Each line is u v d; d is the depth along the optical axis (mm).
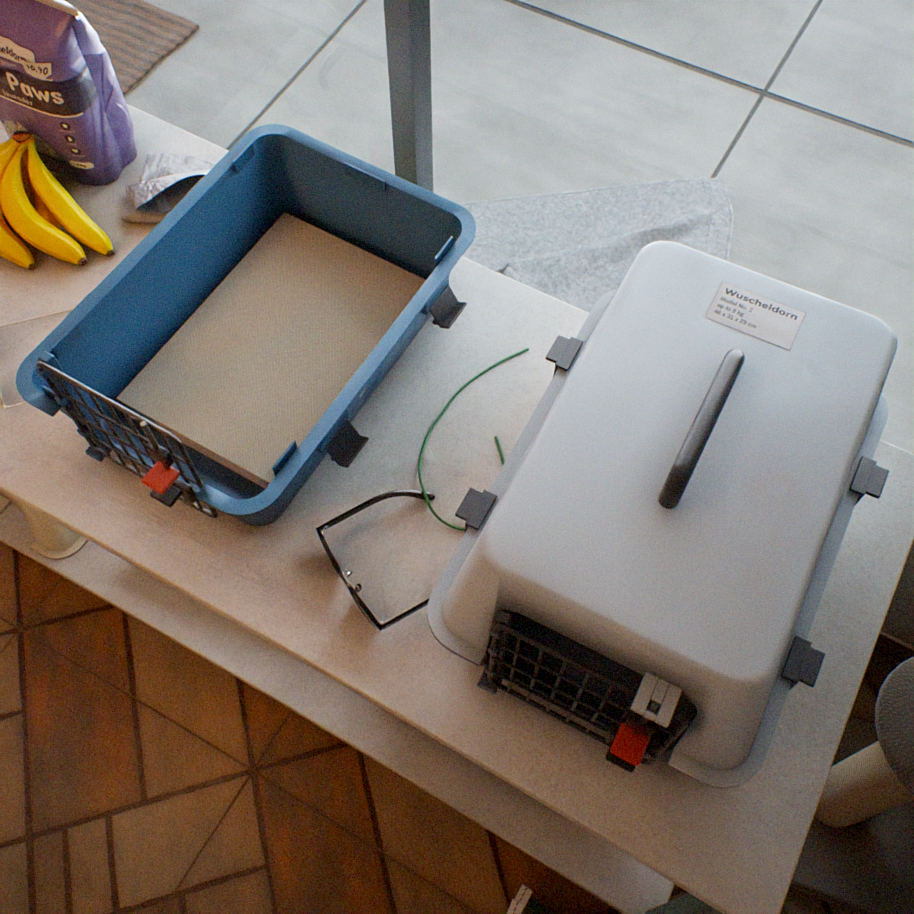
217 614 1665
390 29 1284
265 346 1246
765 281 983
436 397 1248
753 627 809
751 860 988
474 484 1187
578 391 919
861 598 1121
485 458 1205
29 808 1669
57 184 1340
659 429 900
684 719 830
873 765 1400
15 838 1647
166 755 1708
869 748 1438
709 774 893
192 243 1248
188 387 1215
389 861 1628
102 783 1687
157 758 1706
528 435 1062
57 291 1325
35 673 1778
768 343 947
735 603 819
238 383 1218
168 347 1244
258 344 1247
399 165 1491
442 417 1233
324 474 1193
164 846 1639
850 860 1611
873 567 1139
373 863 1627
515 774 1024
